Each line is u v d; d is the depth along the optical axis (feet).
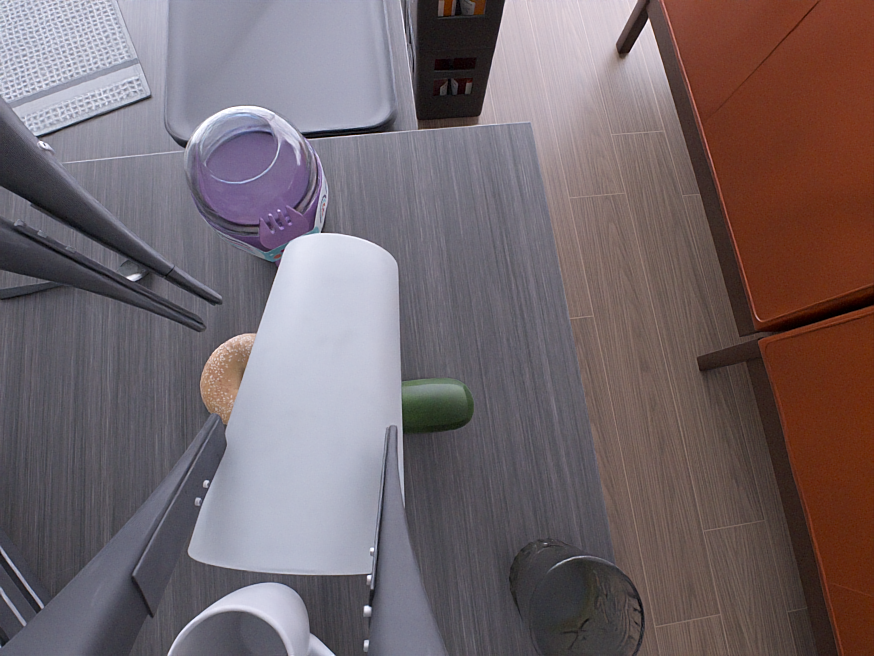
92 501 1.332
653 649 3.930
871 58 2.522
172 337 1.449
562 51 5.254
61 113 2.062
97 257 1.494
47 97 2.077
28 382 1.396
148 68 2.145
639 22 4.877
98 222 0.539
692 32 3.940
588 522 1.387
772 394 3.647
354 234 1.553
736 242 3.747
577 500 1.399
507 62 5.182
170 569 0.494
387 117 2.008
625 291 4.643
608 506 4.178
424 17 3.695
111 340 1.437
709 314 4.633
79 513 1.323
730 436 4.371
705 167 4.123
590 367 4.454
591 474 1.418
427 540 1.354
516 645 1.303
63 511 1.321
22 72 2.101
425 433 1.422
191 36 2.122
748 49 3.372
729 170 3.727
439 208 1.589
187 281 0.606
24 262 0.508
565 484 1.408
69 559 1.294
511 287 1.539
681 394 4.438
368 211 1.574
